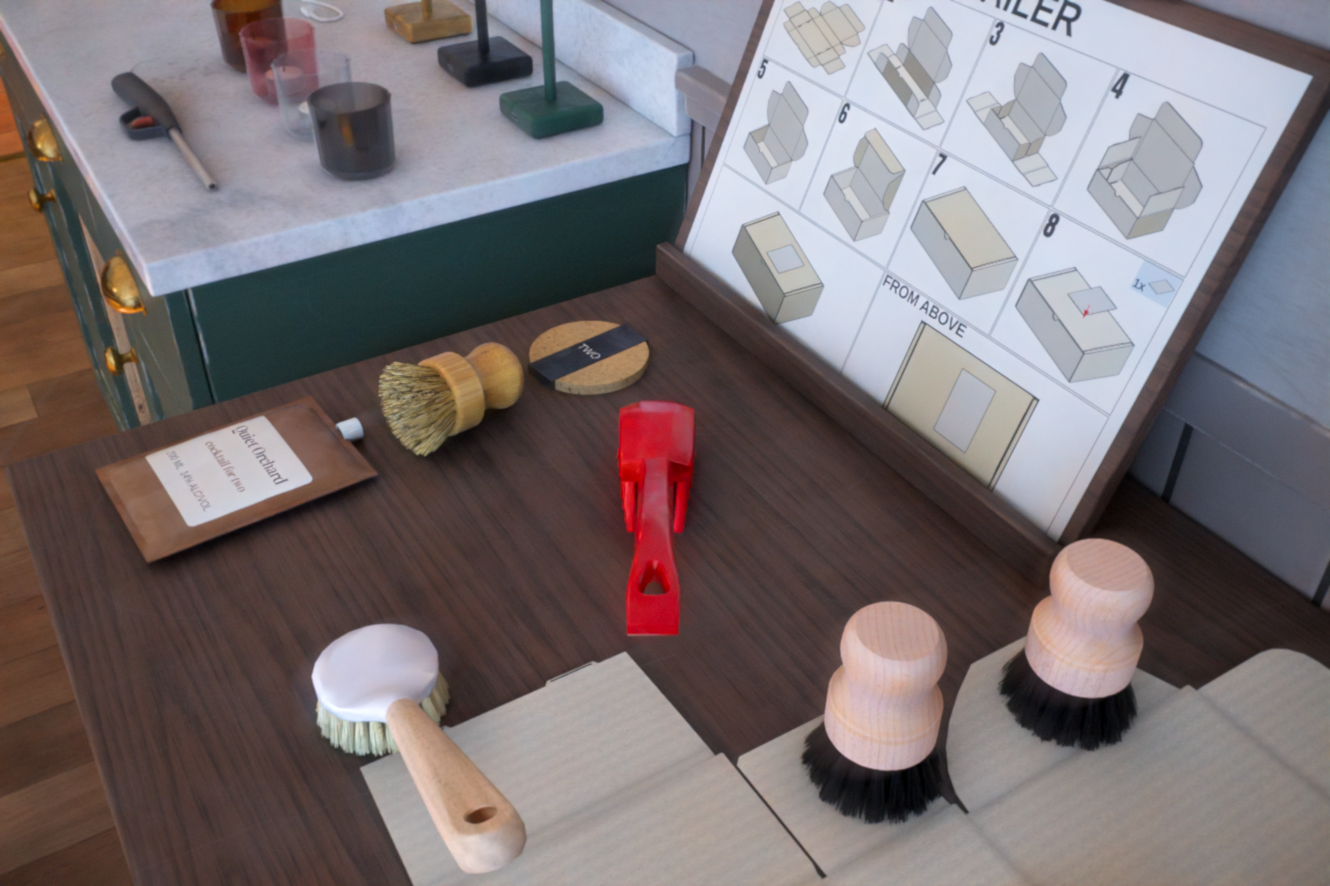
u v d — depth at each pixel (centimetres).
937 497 81.1
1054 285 75.5
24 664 184.3
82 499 81.0
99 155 113.9
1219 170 67.5
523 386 88.2
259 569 75.9
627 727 66.1
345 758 64.6
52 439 228.4
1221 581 76.1
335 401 90.2
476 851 44.6
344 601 73.8
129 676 68.9
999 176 78.8
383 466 84.2
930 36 83.3
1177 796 62.9
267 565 76.2
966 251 80.7
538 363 92.9
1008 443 77.9
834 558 77.3
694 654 70.7
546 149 116.2
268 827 61.2
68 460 84.3
